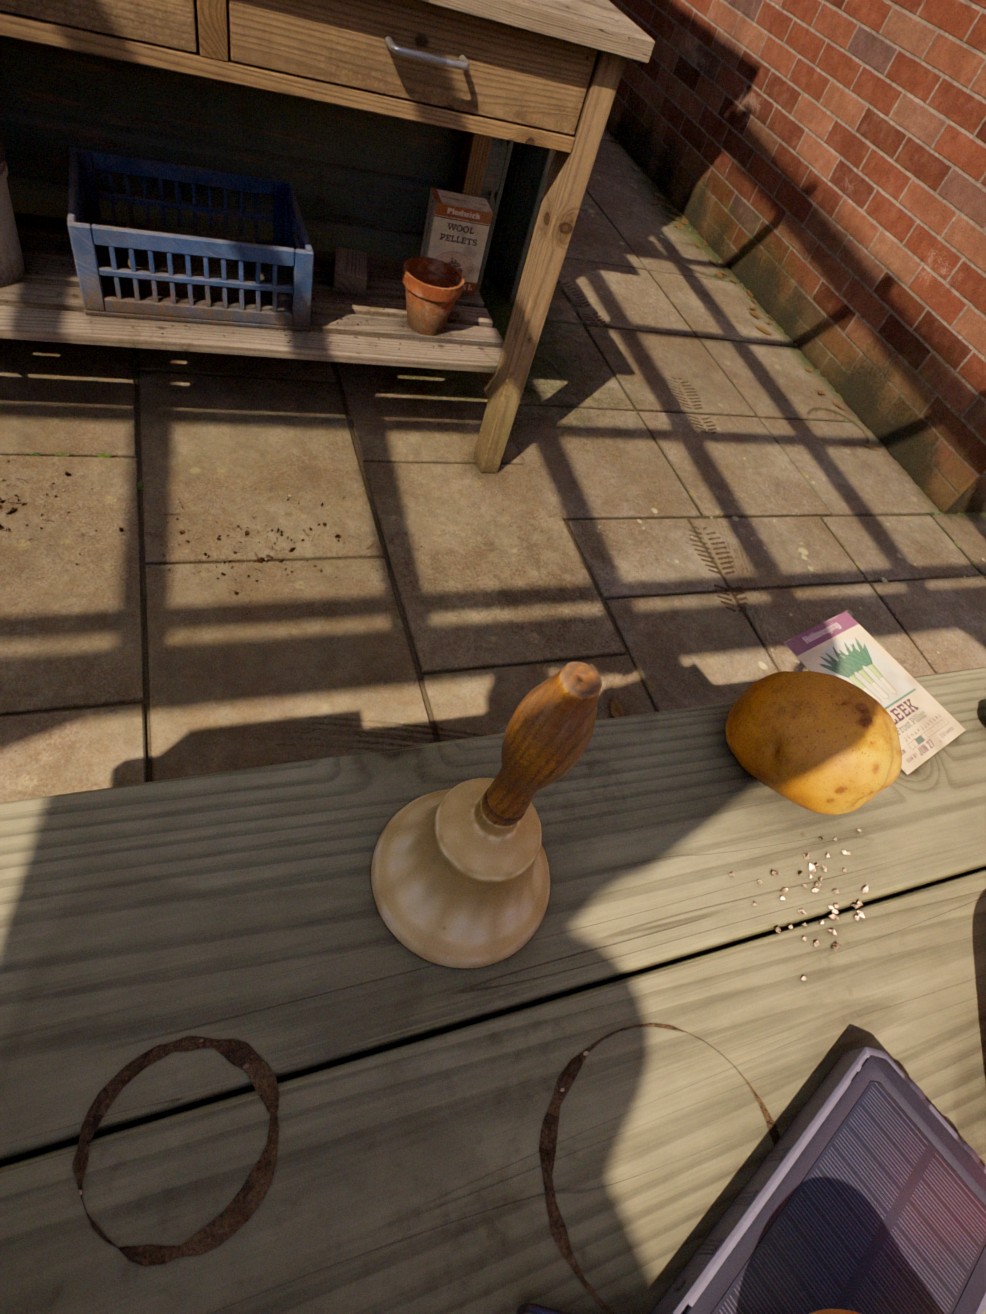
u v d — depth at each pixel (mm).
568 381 2095
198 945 283
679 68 3153
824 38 2455
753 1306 246
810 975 344
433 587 1465
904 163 2227
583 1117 282
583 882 341
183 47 962
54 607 1211
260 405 1665
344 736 1209
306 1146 254
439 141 1659
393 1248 243
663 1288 256
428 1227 249
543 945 318
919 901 386
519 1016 298
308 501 1519
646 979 321
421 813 321
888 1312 256
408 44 1030
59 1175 232
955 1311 261
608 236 2841
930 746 458
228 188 1473
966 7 2016
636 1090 293
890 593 1881
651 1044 305
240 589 1334
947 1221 279
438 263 1557
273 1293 229
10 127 1419
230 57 1002
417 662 1349
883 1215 274
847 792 356
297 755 1165
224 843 308
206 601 1297
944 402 2175
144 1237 229
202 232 1473
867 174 2348
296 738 1182
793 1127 295
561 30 1041
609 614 1564
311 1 962
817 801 363
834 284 2504
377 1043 279
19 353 1558
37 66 1360
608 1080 292
